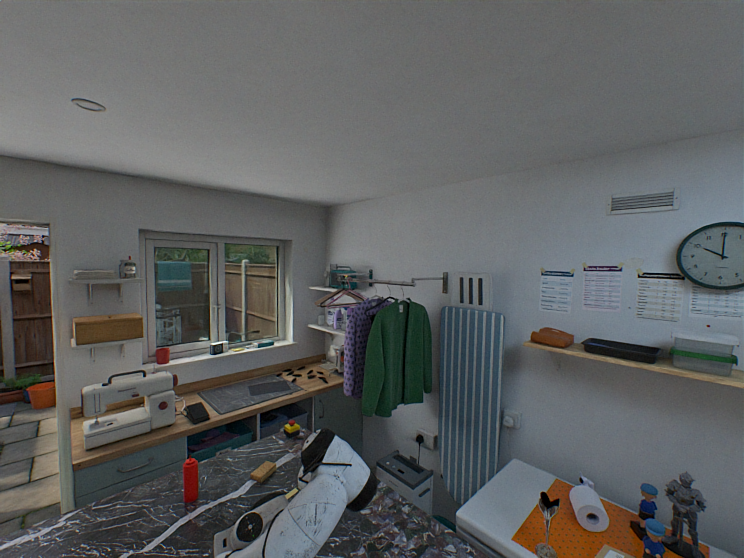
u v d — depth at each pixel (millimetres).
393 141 1355
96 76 913
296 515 671
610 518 1275
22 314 4400
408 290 2330
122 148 1505
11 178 1671
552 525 1235
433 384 2196
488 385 1814
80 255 1871
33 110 1133
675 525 1141
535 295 1700
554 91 946
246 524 920
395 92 968
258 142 1396
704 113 1061
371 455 2675
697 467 1278
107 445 1617
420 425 2289
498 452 1795
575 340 1572
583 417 1558
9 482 2629
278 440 1860
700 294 1256
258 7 654
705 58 785
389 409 1820
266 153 1536
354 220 2739
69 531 1211
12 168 1671
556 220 1616
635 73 851
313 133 1287
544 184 1651
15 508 2358
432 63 825
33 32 739
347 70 862
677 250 1268
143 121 1206
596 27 691
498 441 1789
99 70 884
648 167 1357
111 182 1946
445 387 2024
